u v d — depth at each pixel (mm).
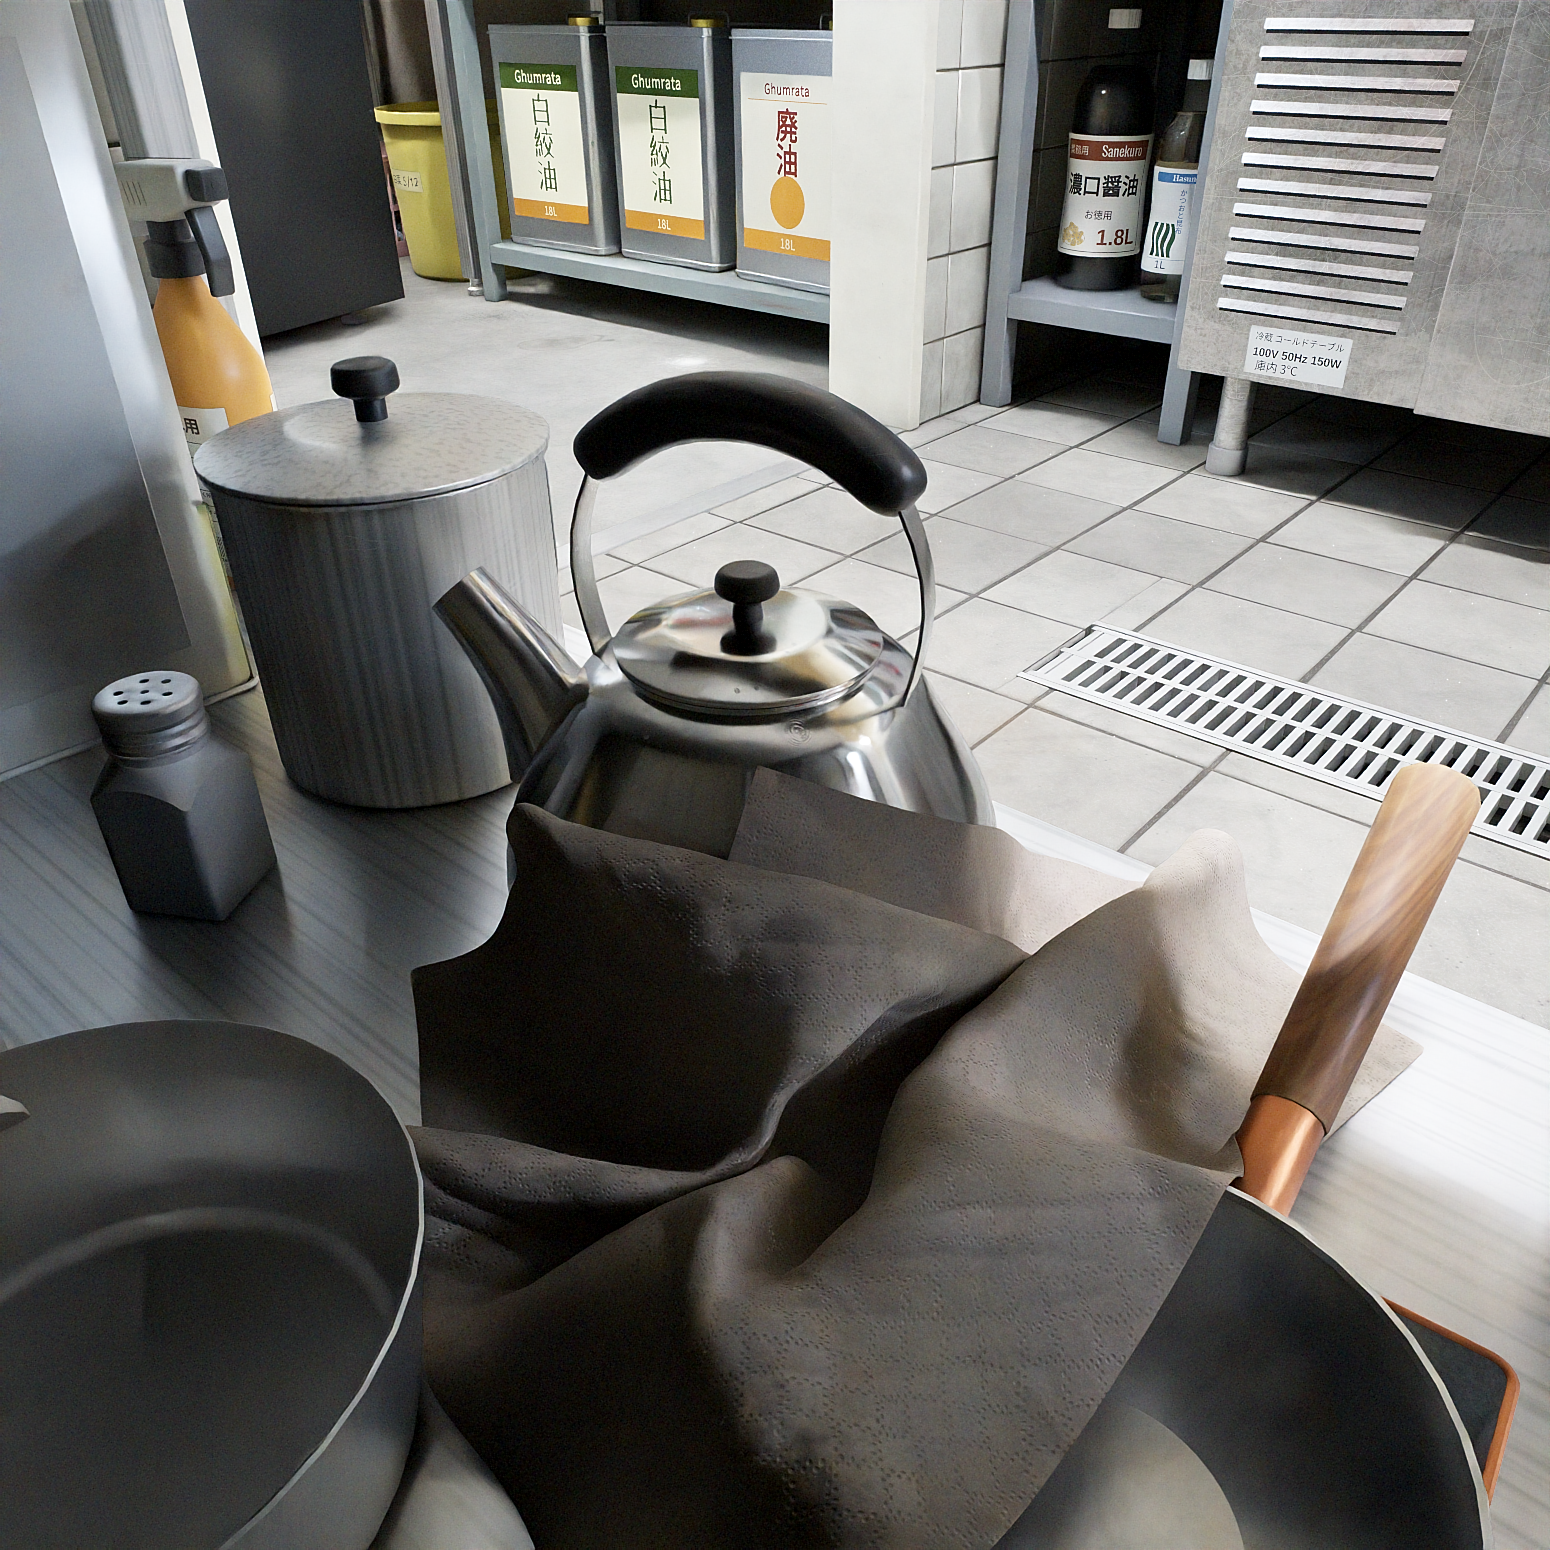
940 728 457
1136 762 949
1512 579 1232
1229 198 1335
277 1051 364
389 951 508
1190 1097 429
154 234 715
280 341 2100
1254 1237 328
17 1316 365
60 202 549
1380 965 399
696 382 405
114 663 639
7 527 580
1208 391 1805
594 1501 306
